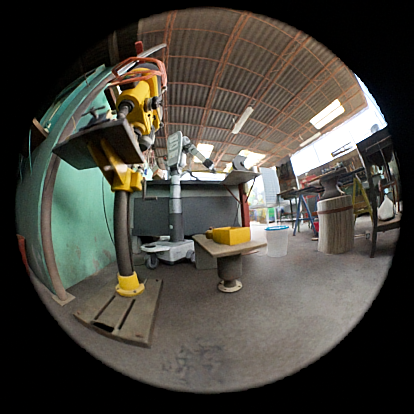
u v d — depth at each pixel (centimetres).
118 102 35.3
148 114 54.9
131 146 36.1
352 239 46.2
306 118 332.6
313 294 28.5
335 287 22.5
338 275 28.9
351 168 155.8
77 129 35.0
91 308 15.9
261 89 263.9
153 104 48.3
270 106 328.0
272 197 266.5
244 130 509.7
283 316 24.4
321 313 14.4
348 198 53.5
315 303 22.1
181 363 8.5
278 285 49.3
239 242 61.7
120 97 33.0
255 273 72.6
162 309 37.1
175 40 86.8
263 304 36.8
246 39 78.6
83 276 38.1
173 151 135.2
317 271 45.8
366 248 25.6
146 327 19.8
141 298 37.3
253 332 21.2
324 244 68.9
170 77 226.6
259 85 241.8
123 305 28.0
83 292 25.2
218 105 367.6
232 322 29.1
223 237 65.3
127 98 35.4
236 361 9.1
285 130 454.9
